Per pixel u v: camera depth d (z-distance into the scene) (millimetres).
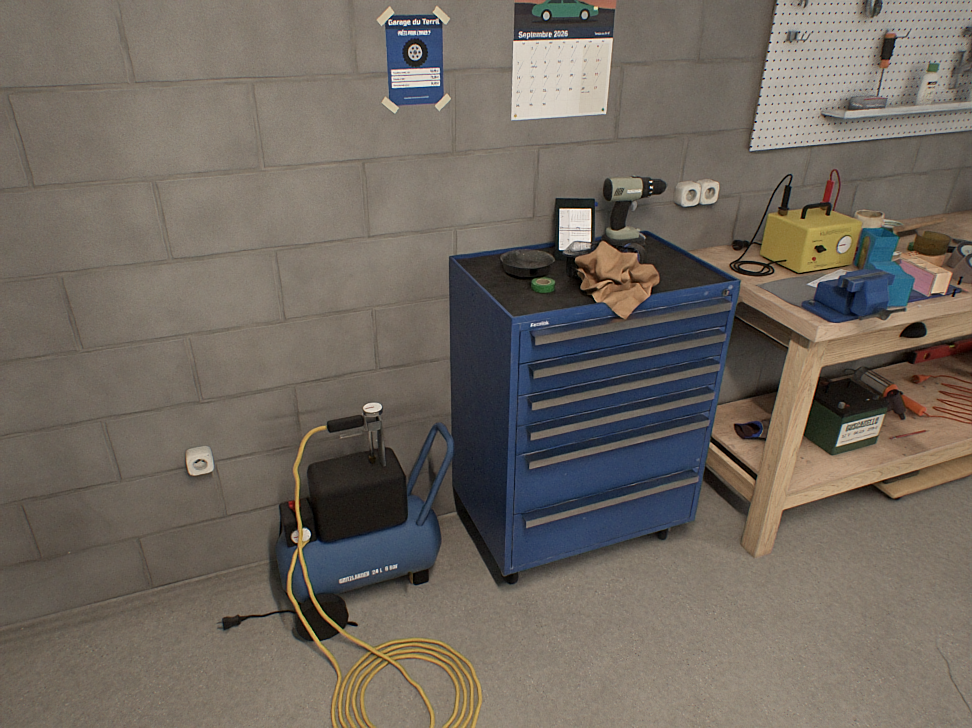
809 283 2155
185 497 2138
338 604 2027
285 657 2020
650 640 2078
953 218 2739
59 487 1979
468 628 2112
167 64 1619
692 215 2355
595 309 1799
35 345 1788
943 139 2619
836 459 2442
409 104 1856
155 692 1920
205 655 2025
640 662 2011
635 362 1931
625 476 2124
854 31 2233
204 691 1924
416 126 1889
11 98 1542
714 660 2018
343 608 2041
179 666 1992
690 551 2398
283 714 1865
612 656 2029
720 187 2346
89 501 2031
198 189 1763
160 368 1932
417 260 2066
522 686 1942
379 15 1735
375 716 1862
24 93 1546
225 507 2205
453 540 2438
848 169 2515
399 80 1819
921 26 2319
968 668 1999
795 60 2201
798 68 2219
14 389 1817
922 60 2385
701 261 2071
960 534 2477
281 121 1762
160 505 2119
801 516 2555
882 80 2361
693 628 2117
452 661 2011
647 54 2038
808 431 2535
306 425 2179
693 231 2387
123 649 2041
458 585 2260
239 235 1849
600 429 1997
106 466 2002
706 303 1906
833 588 2257
